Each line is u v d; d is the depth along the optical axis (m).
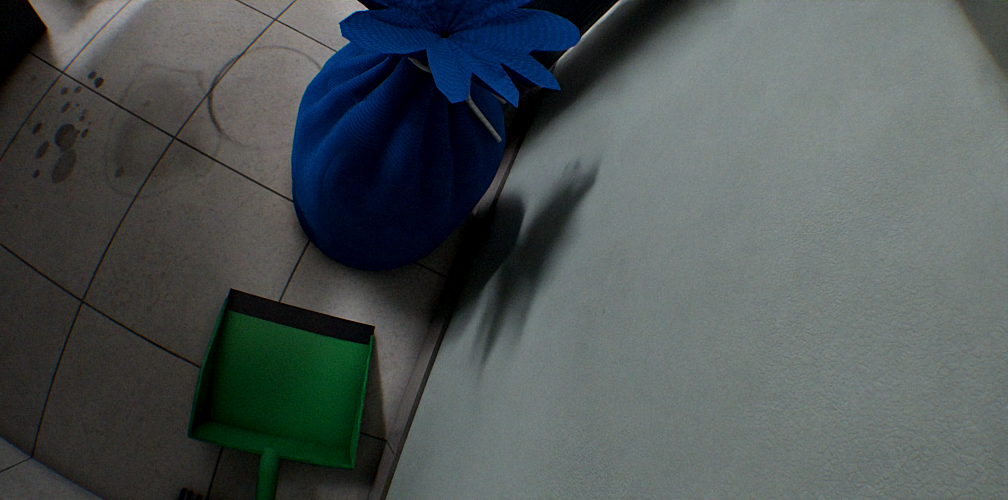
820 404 0.113
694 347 0.180
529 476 0.237
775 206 0.172
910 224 0.107
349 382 0.531
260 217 0.508
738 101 0.228
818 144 0.160
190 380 0.410
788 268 0.152
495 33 0.270
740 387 0.147
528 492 0.229
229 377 0.440
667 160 0.273
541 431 0.252
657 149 0.292
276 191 0.527
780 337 0.141
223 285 0.463
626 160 0.327
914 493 0.070
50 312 0.302
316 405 0.498
